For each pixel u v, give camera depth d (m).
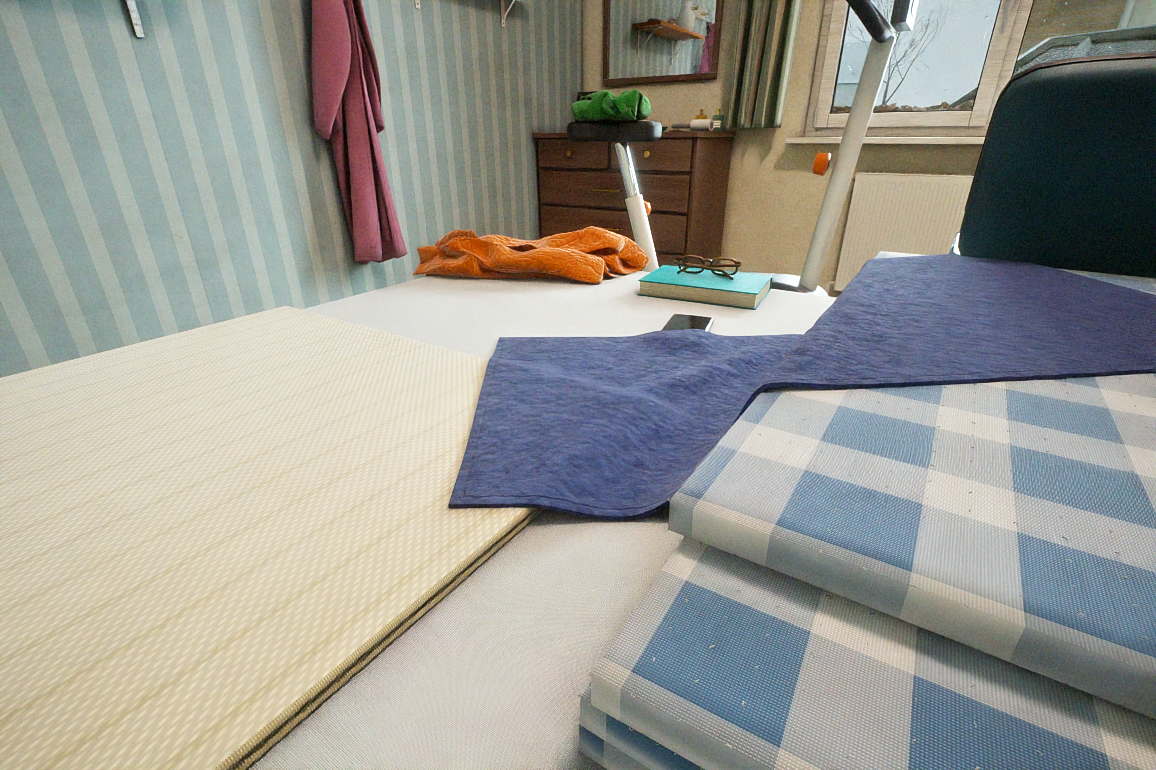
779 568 0.296
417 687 0.327
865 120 1.247
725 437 0.386
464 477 0.491
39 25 1.332
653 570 0.413
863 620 0.273
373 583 0.381
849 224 2.574
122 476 0.504
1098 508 0.310
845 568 0.274
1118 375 0.478
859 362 0.497
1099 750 0.215
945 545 0.283
